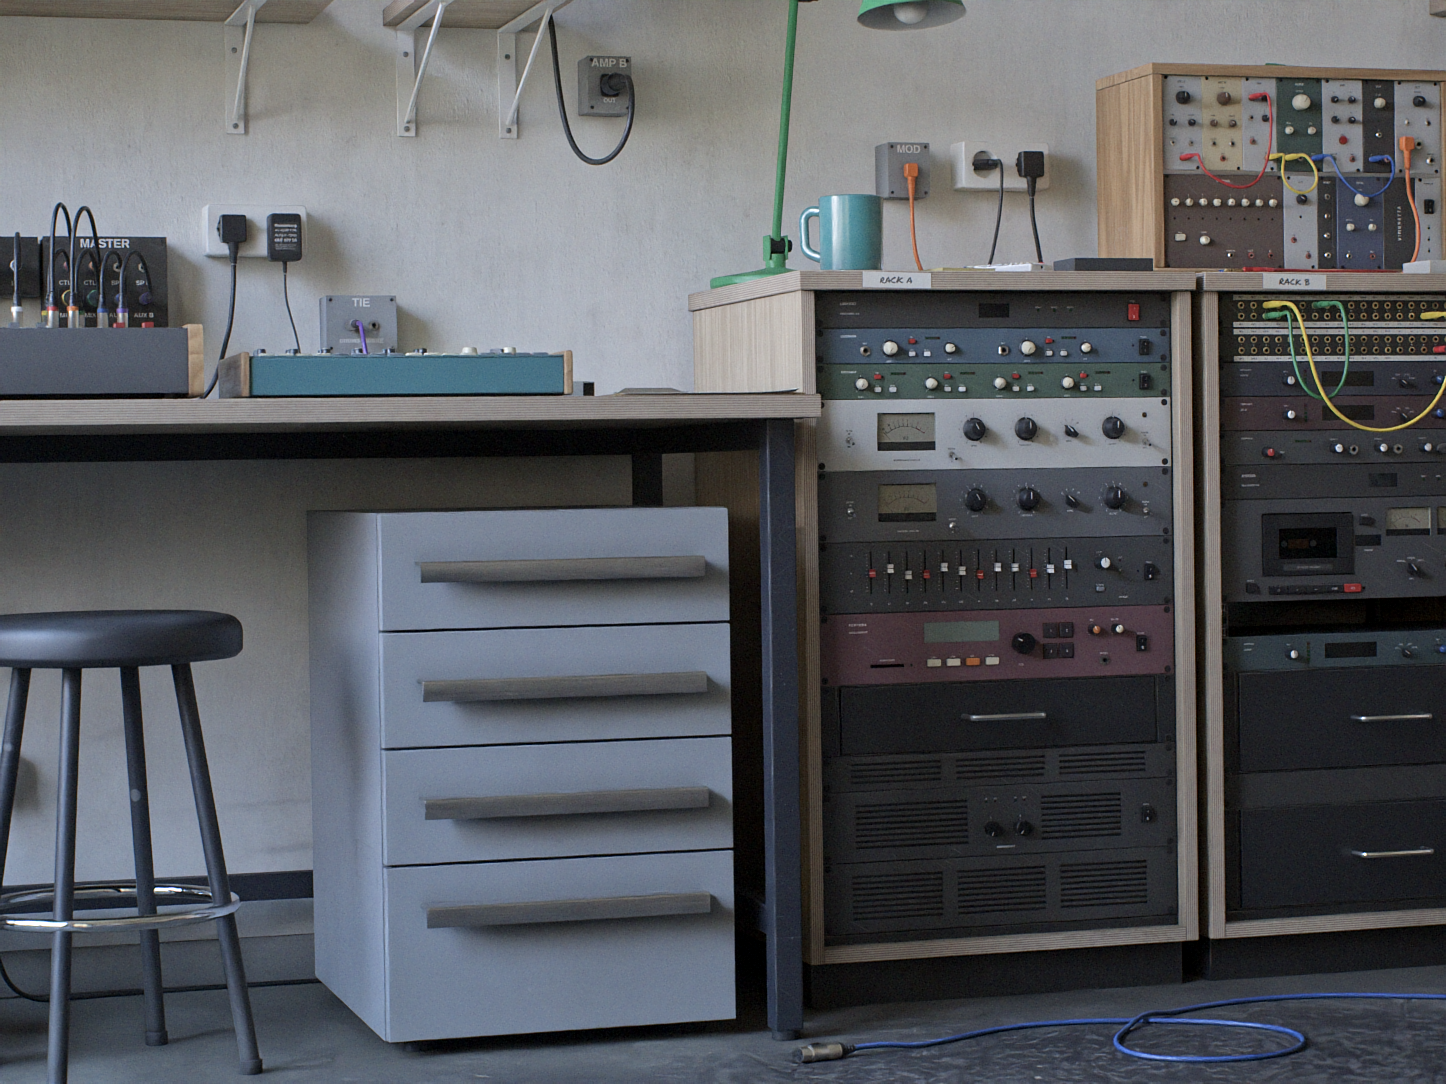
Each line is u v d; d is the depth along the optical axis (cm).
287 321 411.6
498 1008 357.8
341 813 381.3
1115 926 395.7
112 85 404.5
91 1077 347.4
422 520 354.4
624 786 361.8
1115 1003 385.3
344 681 377.1
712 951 365.2
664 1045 361.7
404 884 354.4
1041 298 391.3
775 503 361.7
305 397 357.7
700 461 423.5
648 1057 354.4
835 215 384.5
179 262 407.3
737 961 415.0
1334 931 405.7
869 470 384.9
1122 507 394.9
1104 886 395.2
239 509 410.1
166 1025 380.0
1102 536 394.2
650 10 425.5
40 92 401.8
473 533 356.2
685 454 427.9
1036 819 392.1
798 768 363.1
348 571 372.8
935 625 387.8
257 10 399.0
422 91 416.4
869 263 384.7
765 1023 375.1
